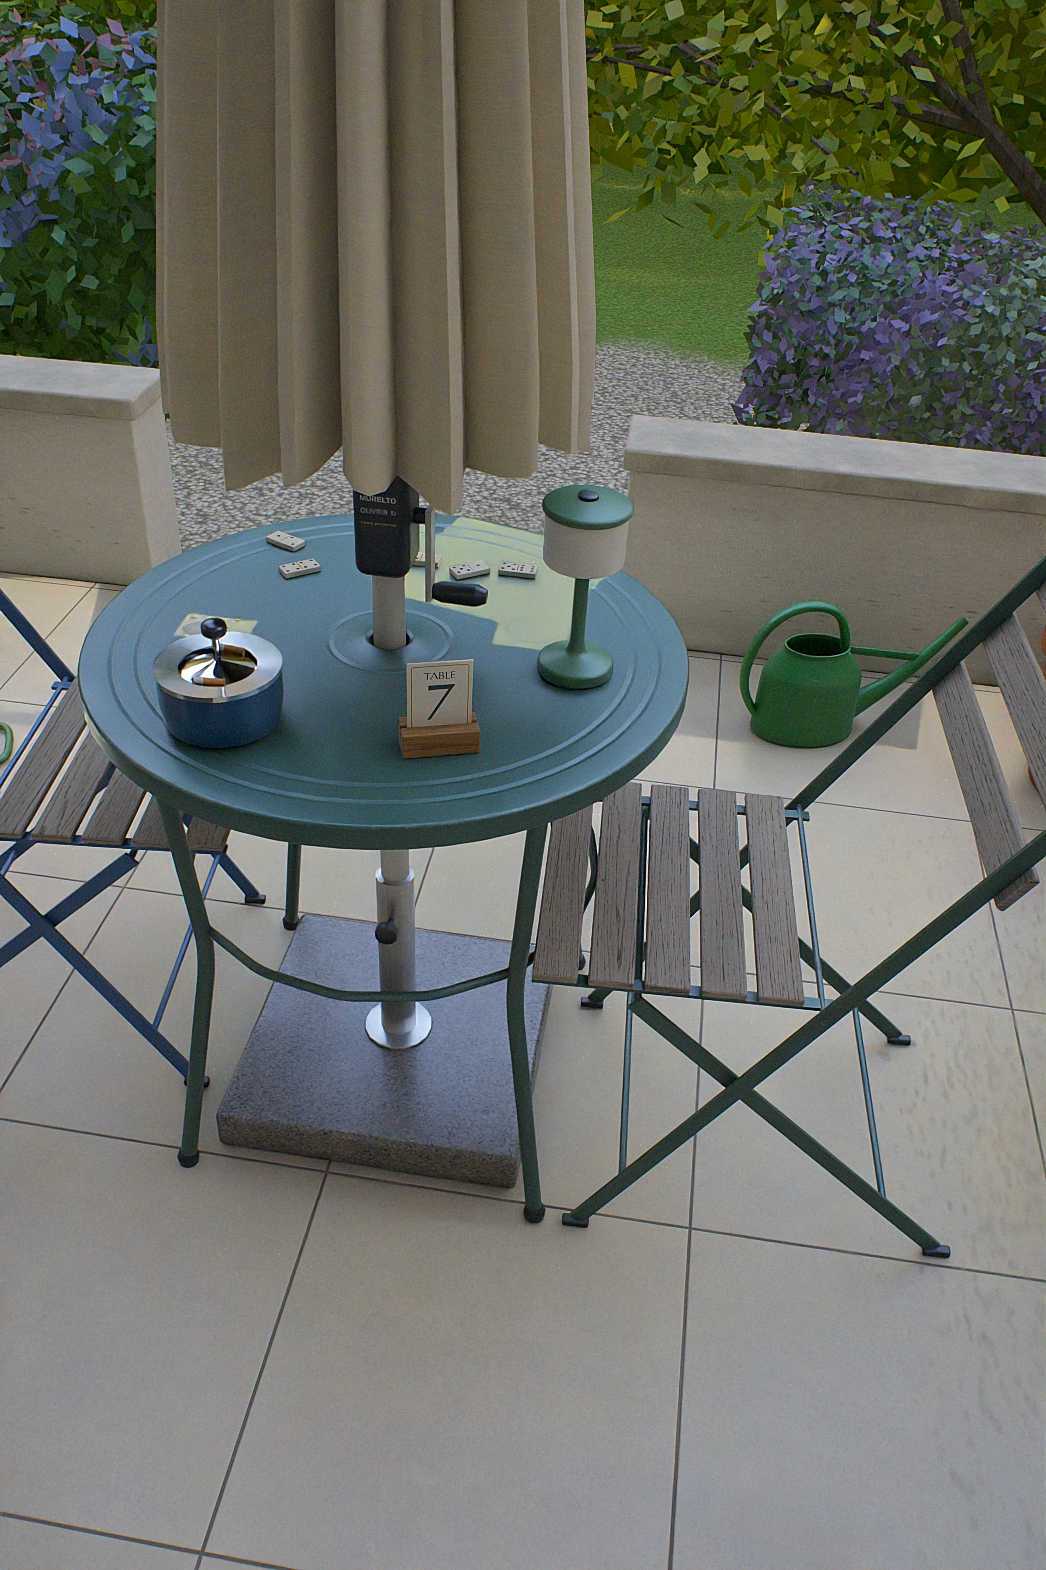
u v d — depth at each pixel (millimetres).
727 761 2562
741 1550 1369
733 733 2644
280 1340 1538
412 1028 1855
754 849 1624
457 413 1121
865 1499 1418
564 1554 1358
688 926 1503
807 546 2712
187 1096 1670
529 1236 1671
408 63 988
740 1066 1922
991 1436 1481
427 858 2277
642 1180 1750
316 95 988
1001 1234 1705
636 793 1708
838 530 2680
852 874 2297
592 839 1698
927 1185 1763
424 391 1114
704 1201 1727
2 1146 1743
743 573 2772
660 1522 1389
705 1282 1628
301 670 1413
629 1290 1615
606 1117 1834
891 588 2741
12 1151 1737
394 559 1371
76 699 1826
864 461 2637
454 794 1244
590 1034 1960
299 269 1039
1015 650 1486
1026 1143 1829
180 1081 1849
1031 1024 2019
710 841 1633
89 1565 1325
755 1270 1646
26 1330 1531
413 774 1267
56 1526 1354
